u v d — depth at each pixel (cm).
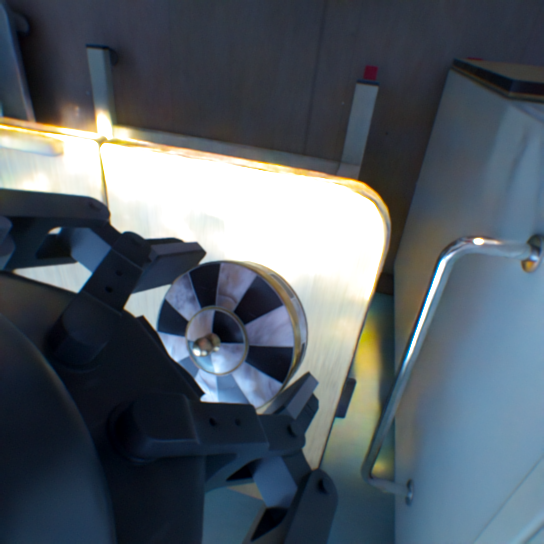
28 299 9.3
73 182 29.7
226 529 49.9
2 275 9.2
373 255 26.2
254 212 26.9
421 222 69.7
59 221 12.2
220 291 16.7
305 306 29.9
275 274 18.1
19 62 92.7
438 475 34.4
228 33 86.2
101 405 8.7
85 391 8.6
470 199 42.3
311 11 79.9
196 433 9.1
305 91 88.2
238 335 16.2
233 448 10.0
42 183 30.6
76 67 99.6
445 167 58.6
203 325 16.6
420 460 40.6
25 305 9.1
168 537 7.7
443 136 65.1
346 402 44.0
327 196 24.9
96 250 13.9
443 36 76.1
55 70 101.6
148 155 26.8
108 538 5.3
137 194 28.7
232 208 27.2
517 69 53.1
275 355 16.2
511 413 24.0
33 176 30.5
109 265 11.3
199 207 27.9
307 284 28.8
